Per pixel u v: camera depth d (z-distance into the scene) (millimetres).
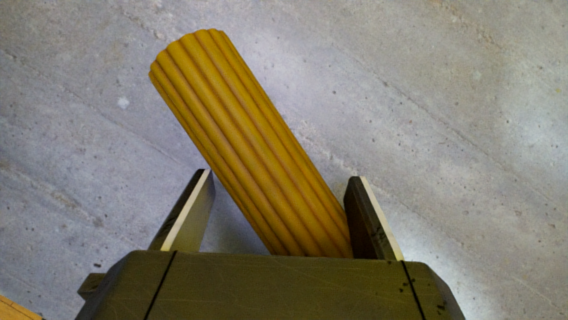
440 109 168
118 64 155
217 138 114
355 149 166
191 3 155
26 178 157
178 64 111
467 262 176
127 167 159
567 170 175
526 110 171
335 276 70
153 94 158
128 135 158
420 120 168
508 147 172
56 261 161
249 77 126
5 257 159
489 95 169
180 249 96
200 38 113
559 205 177
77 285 162
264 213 118
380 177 168
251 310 62
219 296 64
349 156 167
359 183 128
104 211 160
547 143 173
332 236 121
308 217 118
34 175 157
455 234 174
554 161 174
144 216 162
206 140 118
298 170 121
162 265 70
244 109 116
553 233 178
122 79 156
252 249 167
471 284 177
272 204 117
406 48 164
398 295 66
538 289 180
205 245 165
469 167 171
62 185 158
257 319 60
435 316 62
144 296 63
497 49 167
